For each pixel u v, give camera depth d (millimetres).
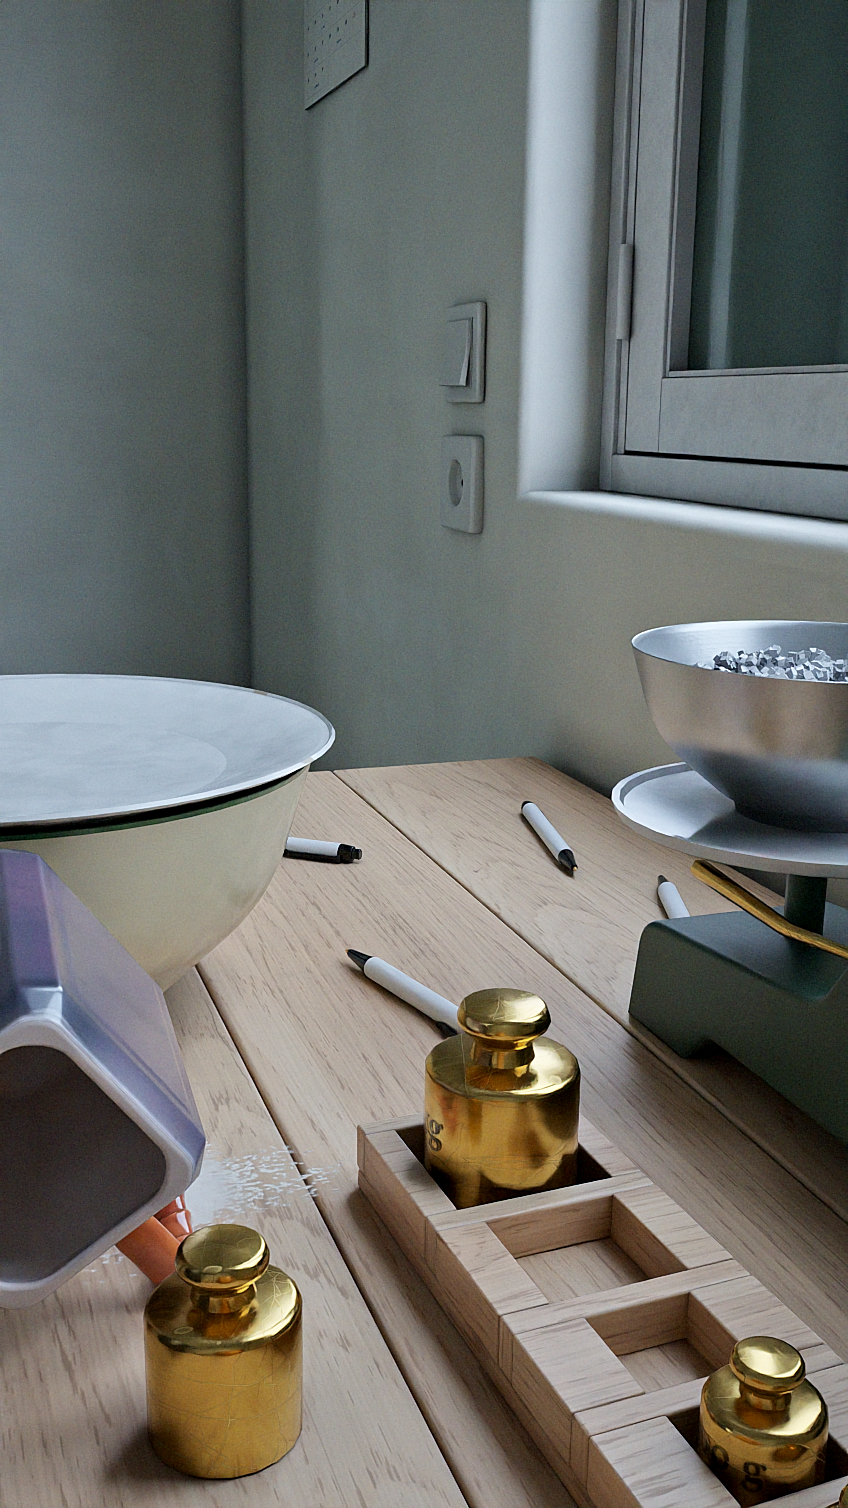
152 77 1942
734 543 860
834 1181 508
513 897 799
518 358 1147
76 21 1897
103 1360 407
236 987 670
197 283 2021
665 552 941
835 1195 498
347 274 1569
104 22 1908
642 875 840
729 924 609
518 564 1173
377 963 675
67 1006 378
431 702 1399
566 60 1096
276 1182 502
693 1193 499
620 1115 553
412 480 1409
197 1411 358
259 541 2059
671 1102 564
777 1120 551
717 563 880
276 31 1786
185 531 2093
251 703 713
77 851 520
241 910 604
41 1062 491
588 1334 383
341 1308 432
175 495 2077
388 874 836
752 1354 339
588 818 957
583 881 828
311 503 1775
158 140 1962
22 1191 441
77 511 2036
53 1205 431
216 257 2022
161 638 2116
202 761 650
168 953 574
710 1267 414
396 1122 496
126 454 2041
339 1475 365
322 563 1744
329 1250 462
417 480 1395
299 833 914
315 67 1619
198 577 2114
